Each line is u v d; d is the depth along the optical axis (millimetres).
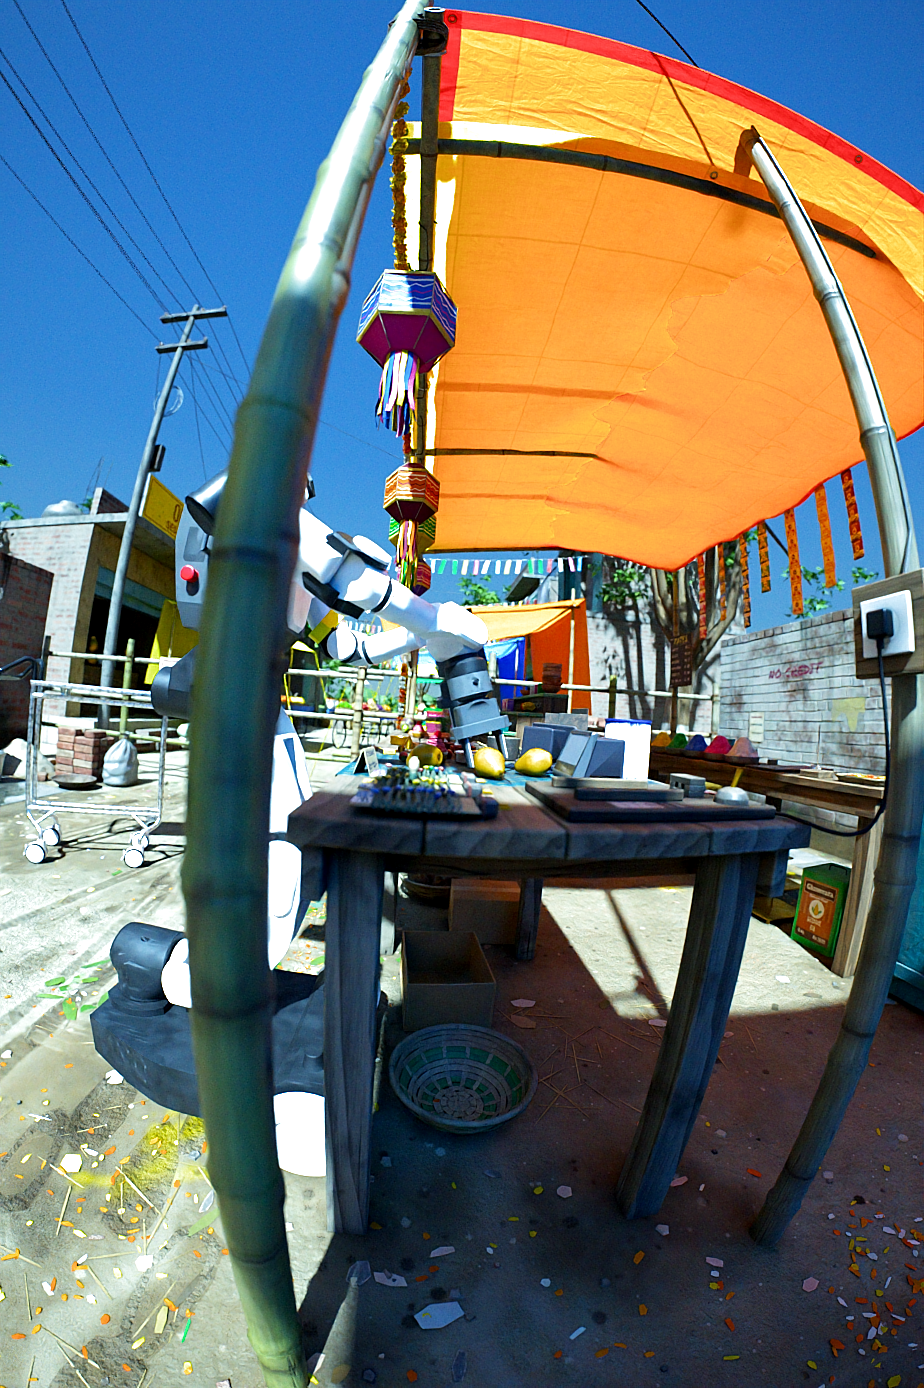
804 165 557
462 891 1790
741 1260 354
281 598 287
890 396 1126
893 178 471
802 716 3221
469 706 887
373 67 317
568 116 653
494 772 856
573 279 1044
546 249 938
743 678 4083
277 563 281
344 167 296
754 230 765
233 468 271
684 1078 520
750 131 531
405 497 1517
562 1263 423
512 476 2286
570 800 585
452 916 1707
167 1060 681
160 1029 767
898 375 1027
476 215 844
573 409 1687
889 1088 626
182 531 868
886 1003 961
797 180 601
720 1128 678
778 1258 332
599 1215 514
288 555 287
